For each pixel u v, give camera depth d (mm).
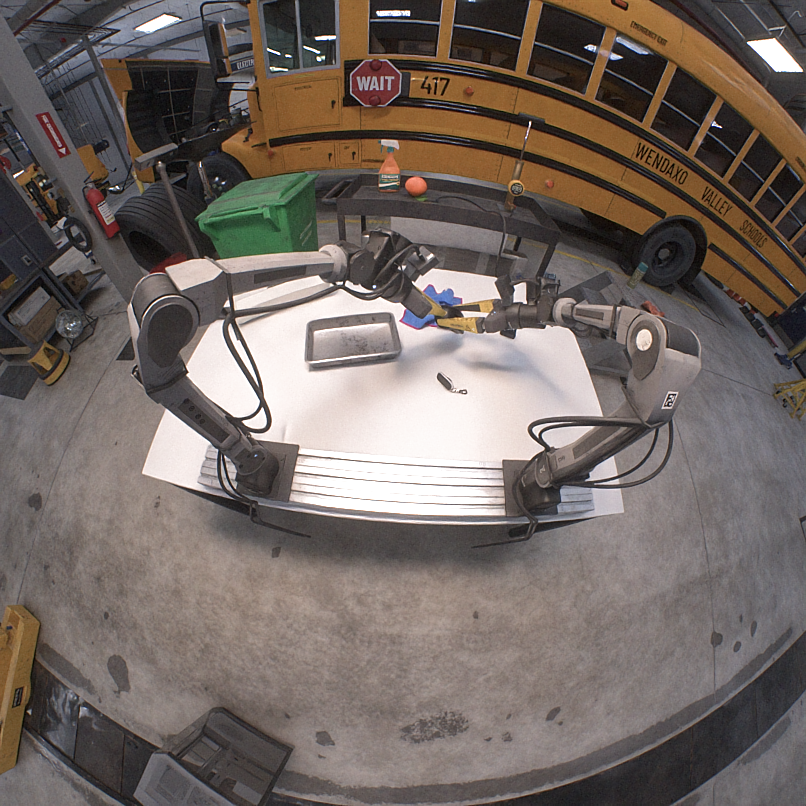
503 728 680
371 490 536
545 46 904
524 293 979
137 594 822
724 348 2397
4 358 1396
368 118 1690
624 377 1766
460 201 1088
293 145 1873
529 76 1170
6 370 1395
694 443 1511
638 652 810
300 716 681
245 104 4025
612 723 610
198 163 1029
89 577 775
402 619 978
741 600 828
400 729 689
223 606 906
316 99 1477
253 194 940
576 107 1299
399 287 466
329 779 508
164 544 996
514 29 1428
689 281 2548
